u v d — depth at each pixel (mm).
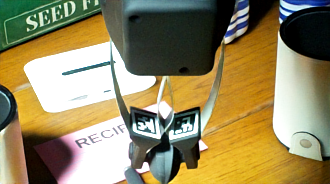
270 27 937
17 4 894
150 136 556
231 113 825
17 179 690
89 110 834
